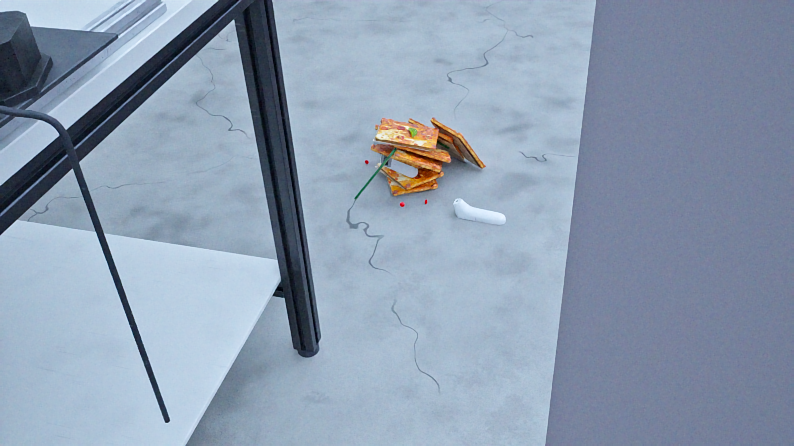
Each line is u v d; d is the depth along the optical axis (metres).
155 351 1.395
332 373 1.645
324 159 2.327
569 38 2.948
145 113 2.602
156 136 2.476
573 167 2.239
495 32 3.019
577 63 2.775
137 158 2.374
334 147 2.380
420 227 2.040
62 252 1.637
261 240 2.022
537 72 2.731
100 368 1.367
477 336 1.715
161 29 0.912
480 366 1.644
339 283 1.875
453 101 2.585
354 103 2.601
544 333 1.714
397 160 2.139
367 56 2.891
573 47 2.883
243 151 2.382
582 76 2.693
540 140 2.365
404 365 1.655
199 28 1.038
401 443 1.495
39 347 1.415
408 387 1.606
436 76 2.737
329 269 1.918
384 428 1.525
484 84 2.674
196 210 2.142
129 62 0.859
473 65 2.795
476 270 1.893
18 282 1.564
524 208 2.089
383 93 2.650
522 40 2.950
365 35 3.045
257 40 1.222
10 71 0.675
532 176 2.210
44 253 1.637
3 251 1.648
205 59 2.925
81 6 0.966
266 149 1.355
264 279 1.542
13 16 0.708
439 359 1.665
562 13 3.143
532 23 3.074
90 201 0.700
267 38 1.227
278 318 1.786
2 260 1.624
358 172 2.263
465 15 3.166
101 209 2.163
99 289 1.537
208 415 1.568
